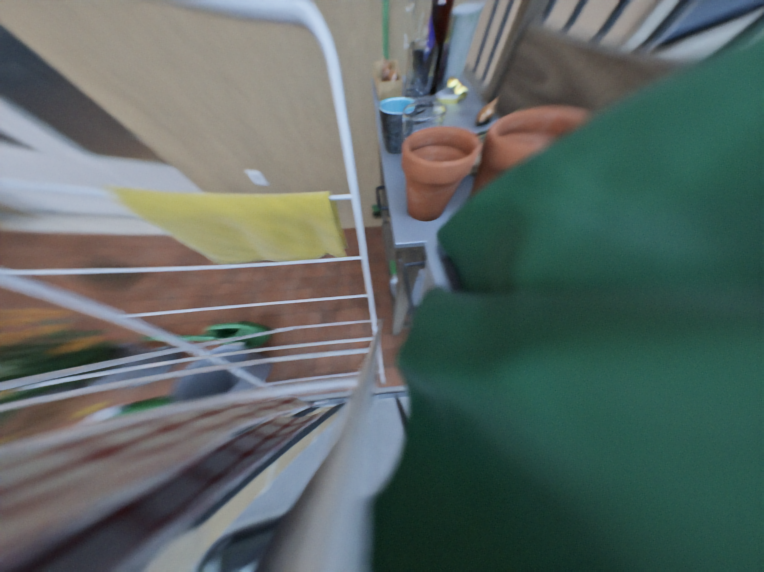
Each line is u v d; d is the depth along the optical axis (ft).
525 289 0.280
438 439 0.295
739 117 0.249
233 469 0.607
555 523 0.197
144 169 4.294
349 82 2.734
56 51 2.766
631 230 0.251
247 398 0.450
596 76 1.104
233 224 0.959
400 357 0.340
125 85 2.885
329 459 0.169
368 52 2.563
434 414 0.308
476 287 0.449
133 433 0.565
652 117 0.260
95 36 2.635
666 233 0.239
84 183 4.625
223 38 2.513
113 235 4.922
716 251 0.214
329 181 3.855
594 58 1.124
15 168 4.488
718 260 0.209
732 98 0.247
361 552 0.233
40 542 0.459
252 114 2.982
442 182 0.750
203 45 2.563
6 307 3.962
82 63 2.800
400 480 0.287
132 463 0.372
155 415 0.449
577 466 0.175
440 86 2.138
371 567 0.222
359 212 0.935
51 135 3.990
